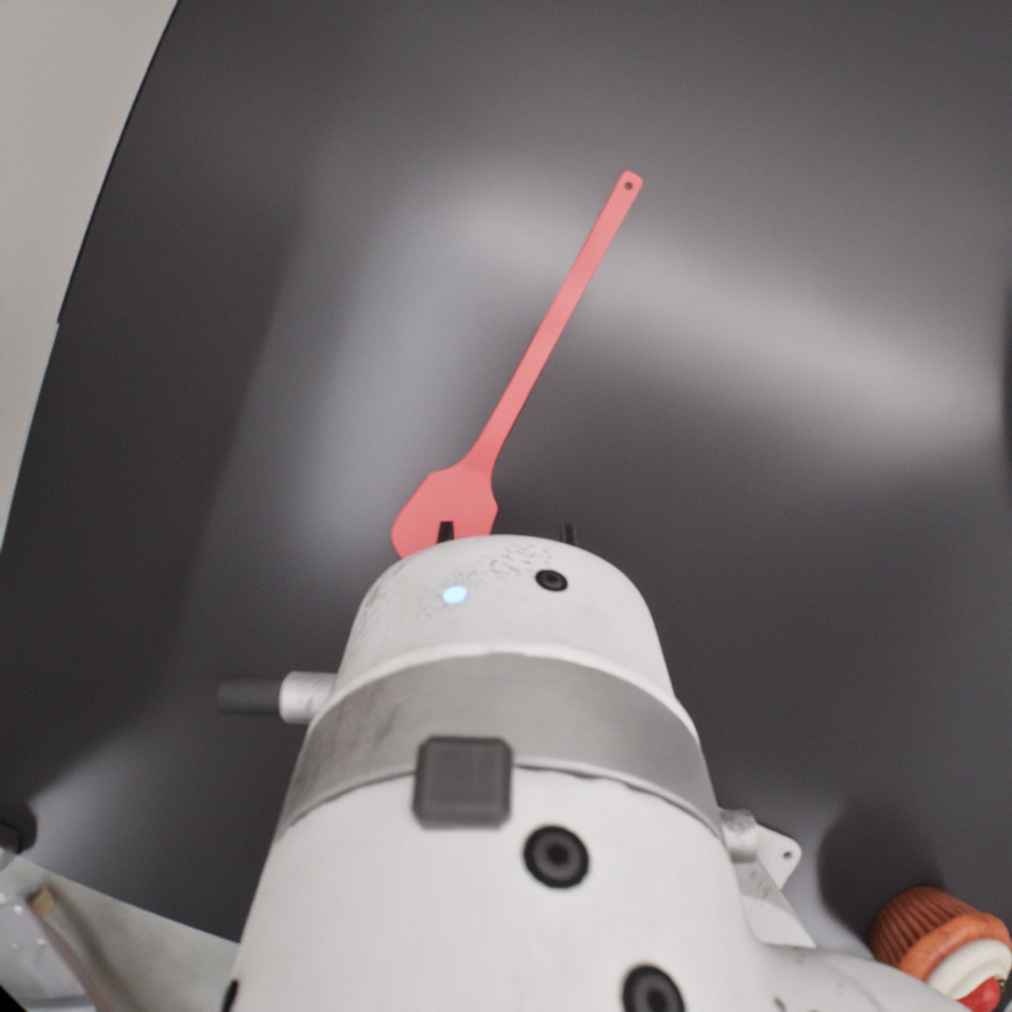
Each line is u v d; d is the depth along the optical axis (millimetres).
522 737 83
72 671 282
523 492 287
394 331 279
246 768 290
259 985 63
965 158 287
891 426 294
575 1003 55
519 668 94
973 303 293
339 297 277
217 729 288
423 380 281
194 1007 1194
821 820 307
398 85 272
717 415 290
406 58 271
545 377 284
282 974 62
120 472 277
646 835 76
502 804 70
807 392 291
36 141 218
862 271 288
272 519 282
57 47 206
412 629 123
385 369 280
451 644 99
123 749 286
